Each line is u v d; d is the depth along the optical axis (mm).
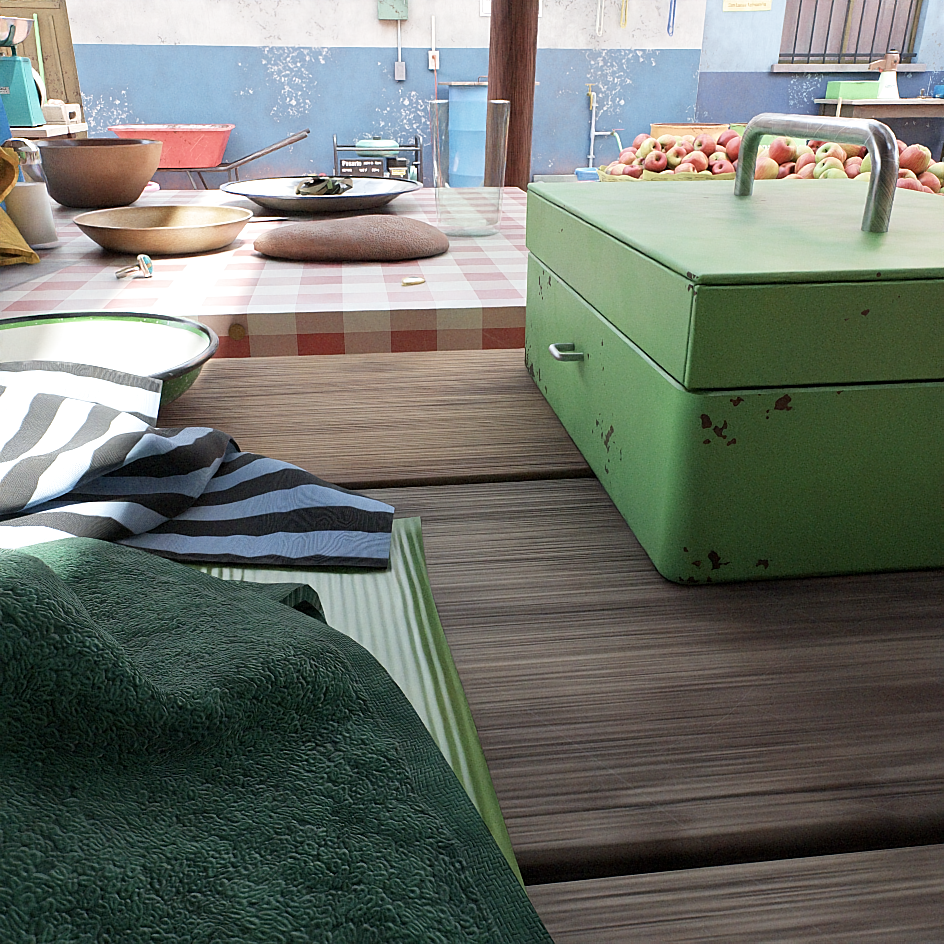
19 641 142
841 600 249
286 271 675
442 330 580
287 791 152
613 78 6523
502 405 399
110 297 591
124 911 125
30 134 3082
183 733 152
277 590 219
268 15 6081
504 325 583
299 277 654
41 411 297
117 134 5674
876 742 195
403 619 239
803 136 315
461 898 141
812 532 251
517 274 667
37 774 141
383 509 281
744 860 173
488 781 183
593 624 237
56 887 124
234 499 296
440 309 574
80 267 685
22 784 138
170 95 6196
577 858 168
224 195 1126
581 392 335
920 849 169
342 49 6220
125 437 274
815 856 168
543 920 154
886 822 175
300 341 570
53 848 130
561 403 368
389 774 160
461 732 197
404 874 142
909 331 230
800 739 196
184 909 127
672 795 181
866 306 226
